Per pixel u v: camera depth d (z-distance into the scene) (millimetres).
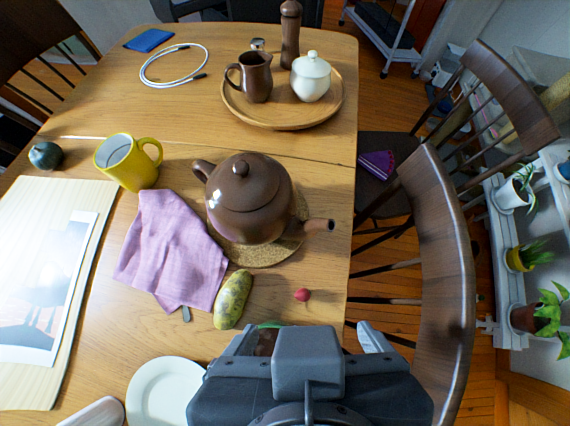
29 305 292
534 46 943
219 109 471
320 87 405
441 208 291
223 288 316
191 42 573
